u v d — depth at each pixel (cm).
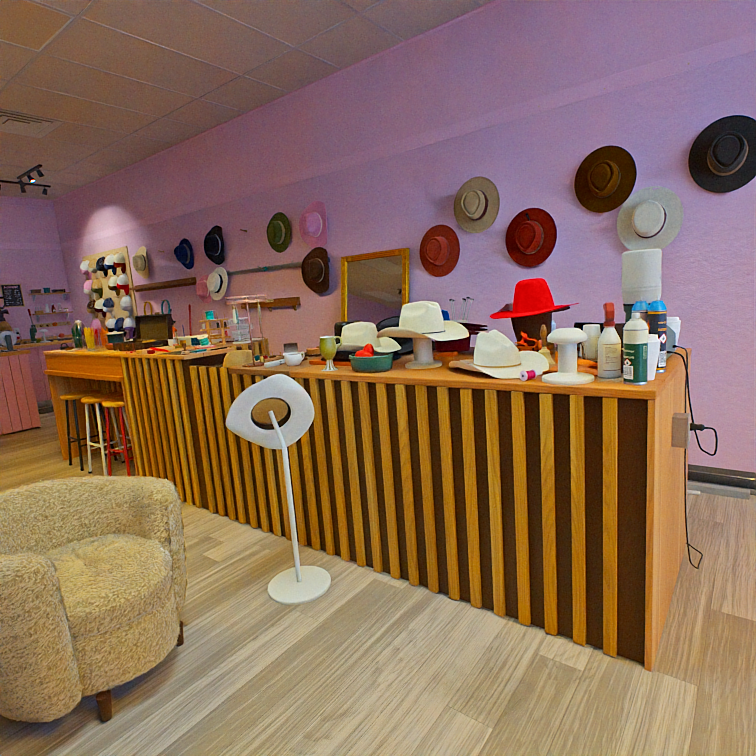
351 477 223.9
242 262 515.7
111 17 304.3
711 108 261.6
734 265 267.2
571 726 140.6
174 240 584.0
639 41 275.5
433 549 202.4
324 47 361.2
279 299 488.7
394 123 378.2
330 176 425.0
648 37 272.7
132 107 440.7
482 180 343.5
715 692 148.1
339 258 435.0
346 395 216.9
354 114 398.8
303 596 209.2
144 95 418.1
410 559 211.0
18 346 680.4
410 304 216.9
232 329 546.0
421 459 198.1
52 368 420.2
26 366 566.7
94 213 690.0
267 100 448.5
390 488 210.8
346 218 422.4
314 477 242.5
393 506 212.6
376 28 340.8
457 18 334.4
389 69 372.7
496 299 353.0
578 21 291.6
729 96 256.4
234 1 297.8
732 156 250.1
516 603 185.4
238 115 478.9
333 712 151.6
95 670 152.6
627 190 290.7
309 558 242.4
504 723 143.2
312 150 431.8
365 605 202.4
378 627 188.5
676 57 266.4
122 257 656.0
